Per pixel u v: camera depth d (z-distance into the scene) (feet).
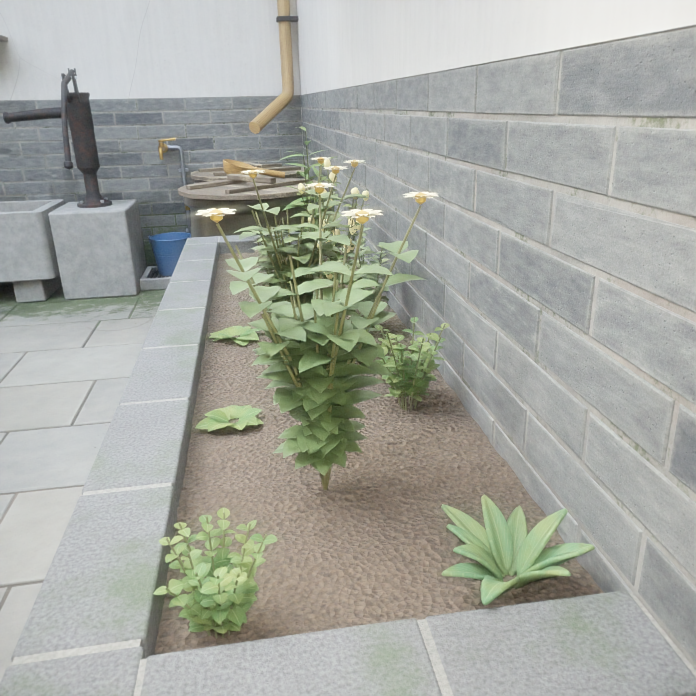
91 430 6.427
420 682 1.683
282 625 2.051
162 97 11.340
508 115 2.631
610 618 1.873
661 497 1.791
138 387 3.495
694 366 1.612
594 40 1.947
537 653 1.761
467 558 2.338
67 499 5.303
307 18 9.561
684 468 1.681
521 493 2.706
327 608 2.121
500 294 2.842
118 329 9.340
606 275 1.990
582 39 2.014
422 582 2.232
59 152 11.399
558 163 2.228
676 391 1.688
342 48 6.597
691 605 1.706
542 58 2.289
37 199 11.610
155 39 11.020
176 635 2.019
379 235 5.439
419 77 3.863
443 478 2.818
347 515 2.587
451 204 3.458
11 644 3.896
